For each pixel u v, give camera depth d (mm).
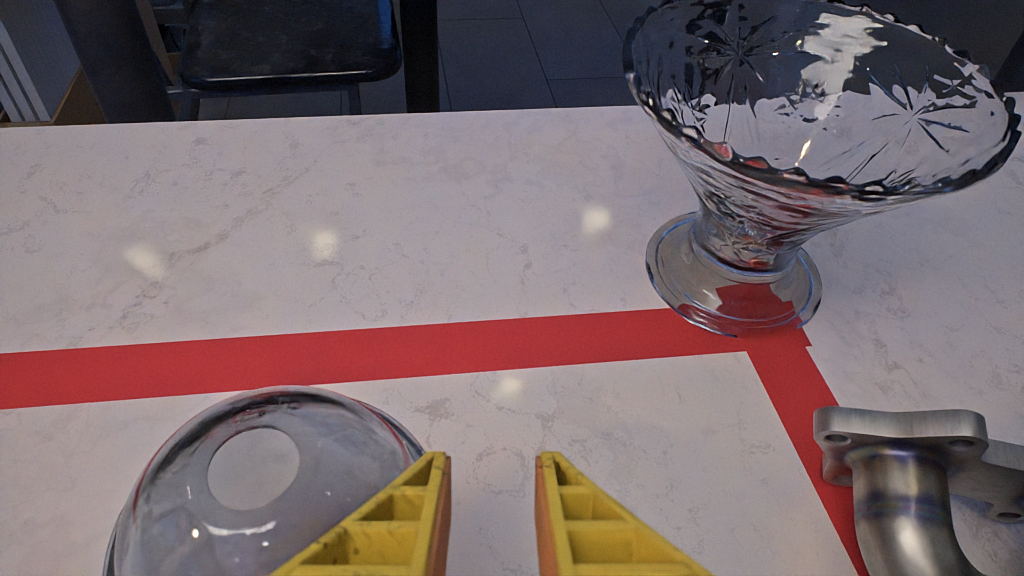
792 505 354
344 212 491
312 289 438
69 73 1186
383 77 1225
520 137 568
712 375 409
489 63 2139
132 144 531
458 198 509
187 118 1211
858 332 439
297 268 450
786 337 432
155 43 1607
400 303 434
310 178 515
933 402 404
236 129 553
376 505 119
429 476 139
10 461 346
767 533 342
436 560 107
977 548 343
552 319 432
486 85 2047
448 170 532
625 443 373
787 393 402
